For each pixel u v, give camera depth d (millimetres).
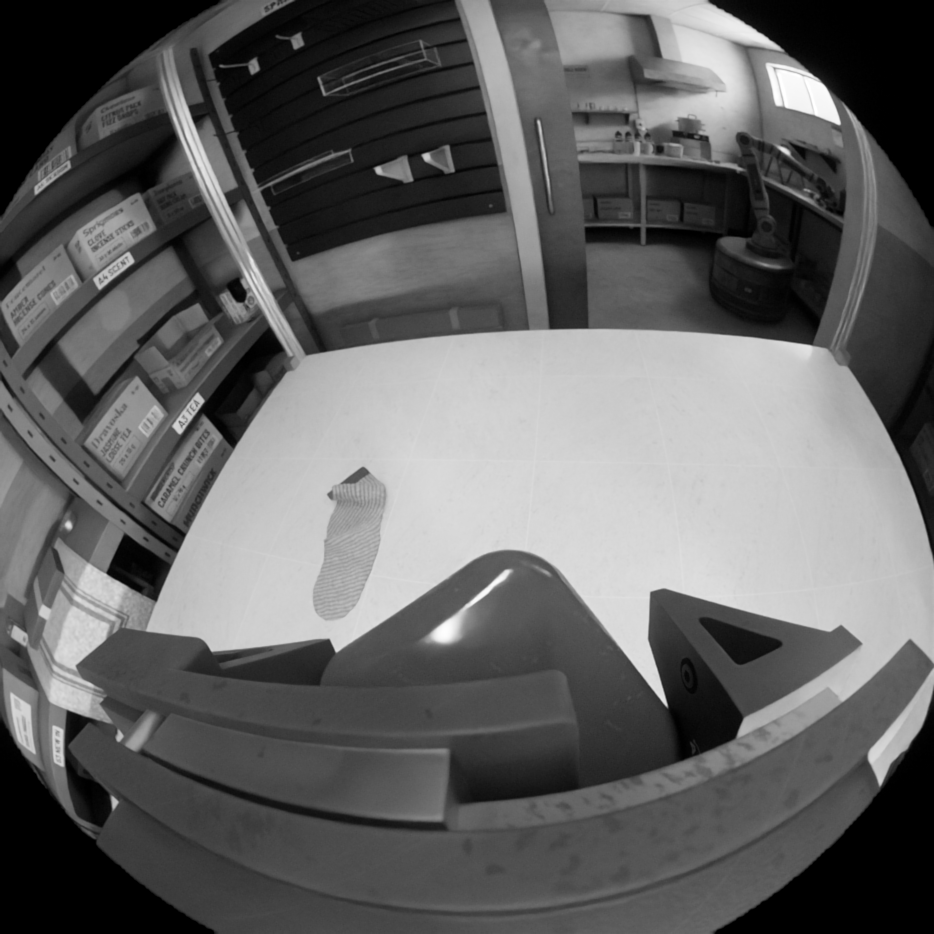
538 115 698
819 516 330
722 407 476
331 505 521
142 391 658
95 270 459
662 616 73
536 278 1005
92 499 498
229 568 486
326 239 974
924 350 572
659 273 2384
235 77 470
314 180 807
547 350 640
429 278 1079
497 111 618
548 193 862
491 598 73
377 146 721
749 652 54
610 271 2503
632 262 2569
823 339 893
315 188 841
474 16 382
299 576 455
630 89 1907
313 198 856
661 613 73
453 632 71
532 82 613
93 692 397
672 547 372
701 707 51
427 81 558
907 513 264
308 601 428
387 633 73
